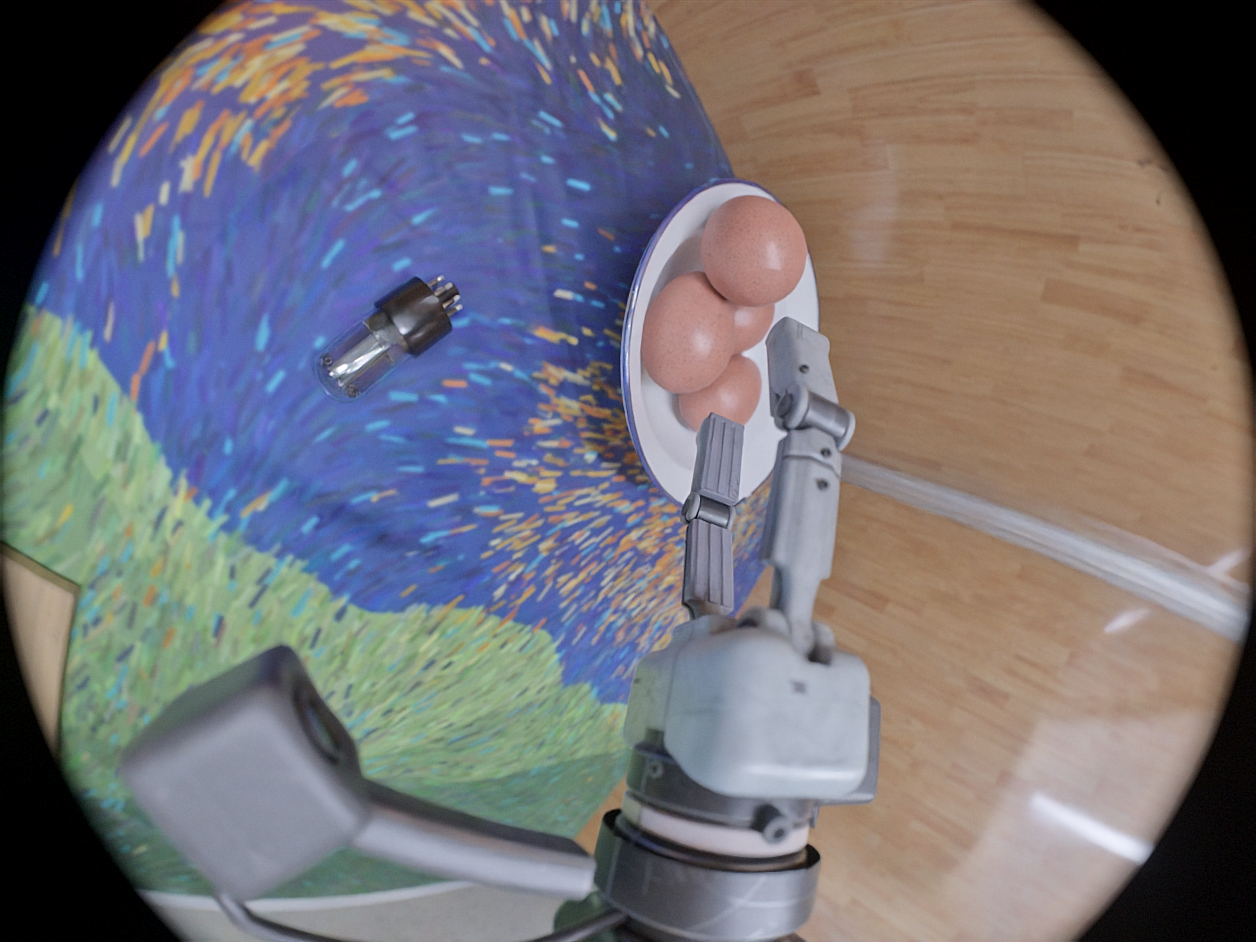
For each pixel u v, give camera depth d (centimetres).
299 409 14.7
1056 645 30.3
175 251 8.8
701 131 23.5
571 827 47.0
